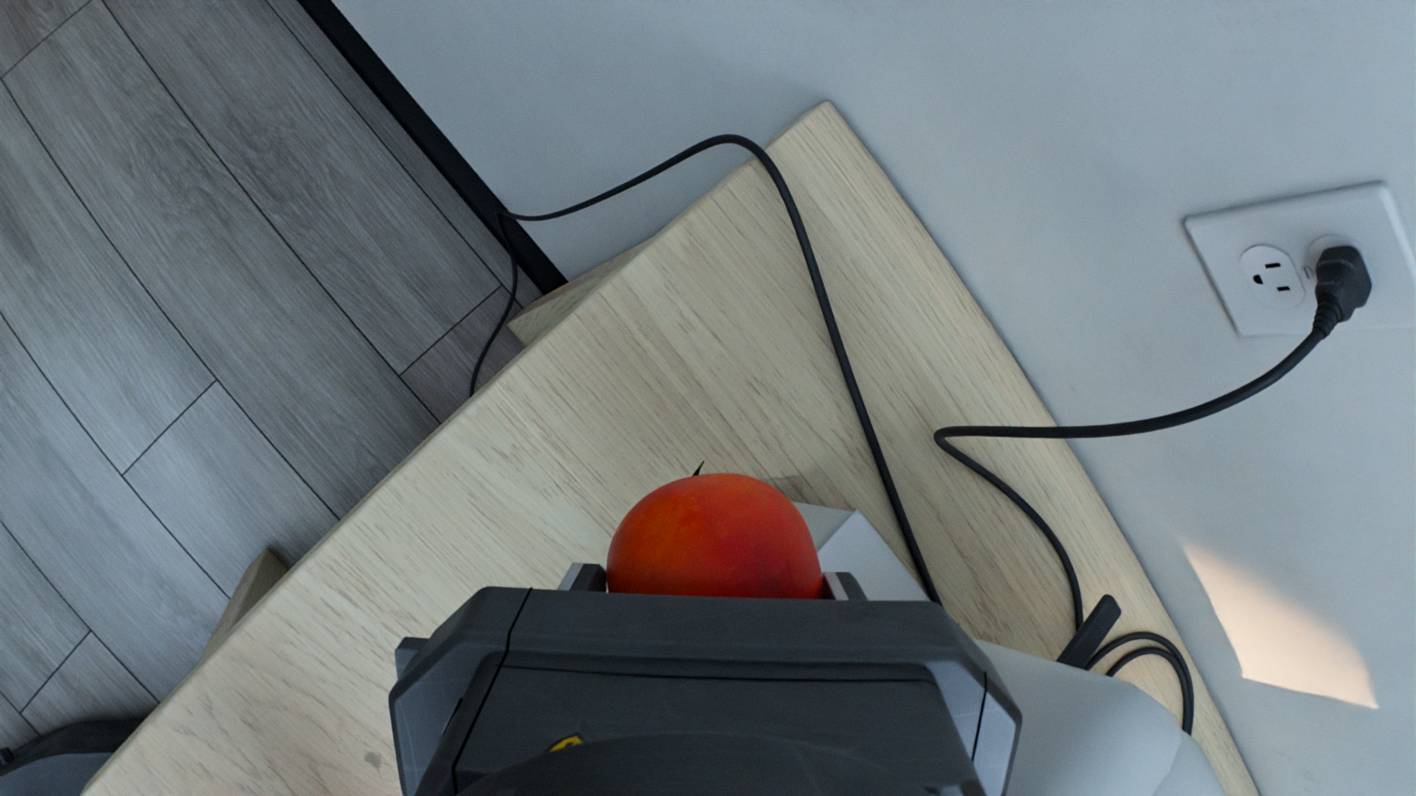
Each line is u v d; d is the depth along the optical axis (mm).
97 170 958
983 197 477
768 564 218
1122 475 559
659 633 163
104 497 972
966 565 538
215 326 1031
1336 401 370
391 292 1120
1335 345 349
